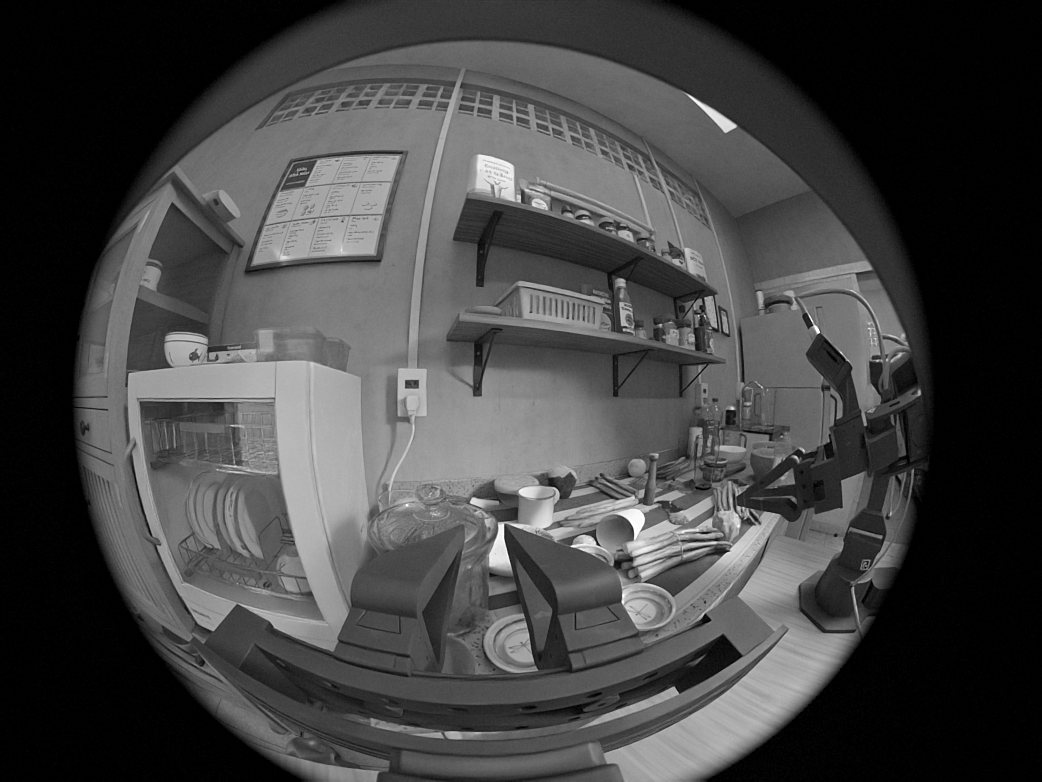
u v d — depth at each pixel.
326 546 0.262
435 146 0.649
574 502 0.674
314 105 0.449
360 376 0.625
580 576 0.059
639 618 0.229
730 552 0.314
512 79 0.735
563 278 0.819
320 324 0.581
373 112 0.541
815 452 0.122
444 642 0.069
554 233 0.649
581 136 0.919
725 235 1.374
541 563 0.072
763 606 0.200
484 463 0.742
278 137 0.405
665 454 0.983
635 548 0.343
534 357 0.787
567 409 0.828
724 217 1.425
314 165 0.501
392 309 0.647
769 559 0.310
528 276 0.776
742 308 1.382
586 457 0.859
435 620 0.072
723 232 1.363
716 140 0.793
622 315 0.684
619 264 0.795
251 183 0.414
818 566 0.188
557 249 0.741
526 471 0.786
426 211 0.648
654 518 0.525
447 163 0.670
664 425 1.001
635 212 0.961
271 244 0.493
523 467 0.782
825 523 0.794
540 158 0.790
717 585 0.247
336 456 0.370
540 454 0.800
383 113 0.557
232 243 0.398
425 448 0.687
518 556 0.096
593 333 0.607
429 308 0.681
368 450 0.635
